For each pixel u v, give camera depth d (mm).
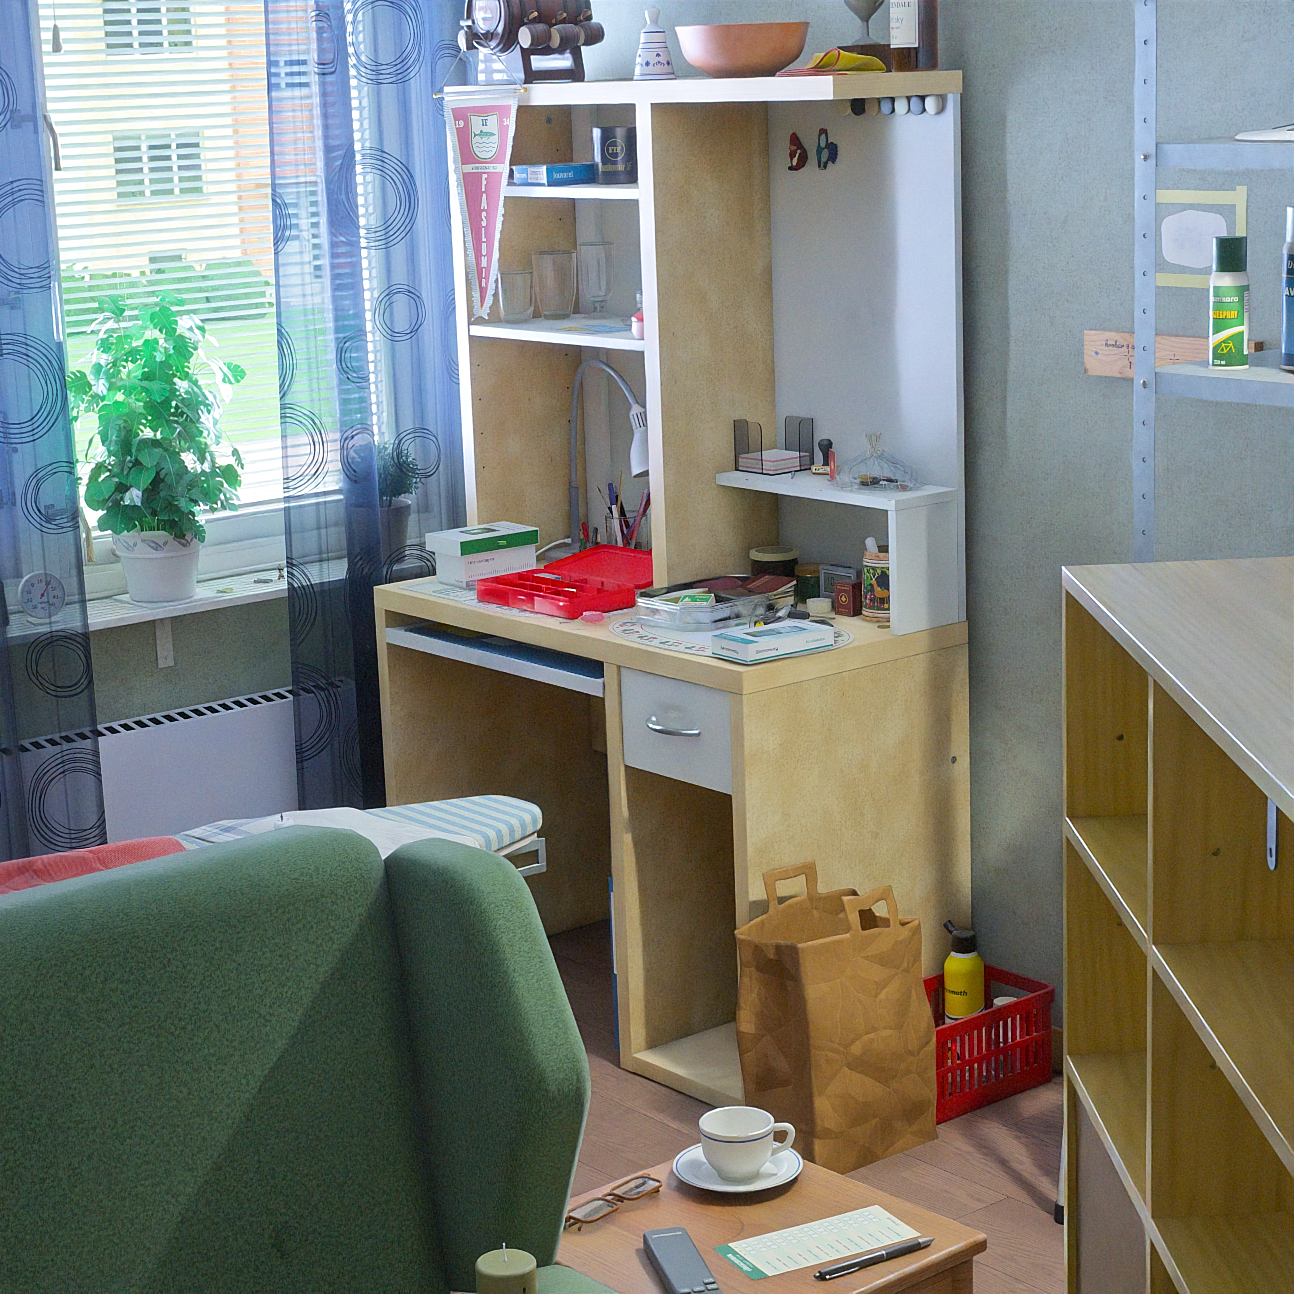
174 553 4883
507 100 4706
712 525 4655
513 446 5052
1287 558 1682
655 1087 4489
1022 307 4281
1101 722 1696
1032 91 4189
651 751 4369
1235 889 1457
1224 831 1450
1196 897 1457
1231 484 4011
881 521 4544
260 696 5206
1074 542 4278
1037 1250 3828
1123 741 1699
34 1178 2184
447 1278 2453
